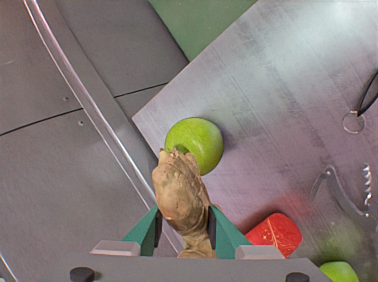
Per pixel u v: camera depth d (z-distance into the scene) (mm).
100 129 420
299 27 276
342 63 264
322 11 257
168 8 635
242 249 89
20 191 300
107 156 407
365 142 276
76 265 67
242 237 114
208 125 327
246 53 315
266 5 287
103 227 352
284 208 355
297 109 306
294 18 275
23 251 269
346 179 300
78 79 428
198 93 367
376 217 285
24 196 300
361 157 283
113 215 370
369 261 307
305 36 276
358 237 309
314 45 274
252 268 70
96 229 344
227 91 343
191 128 316
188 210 153
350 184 298
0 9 380
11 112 334
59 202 327
